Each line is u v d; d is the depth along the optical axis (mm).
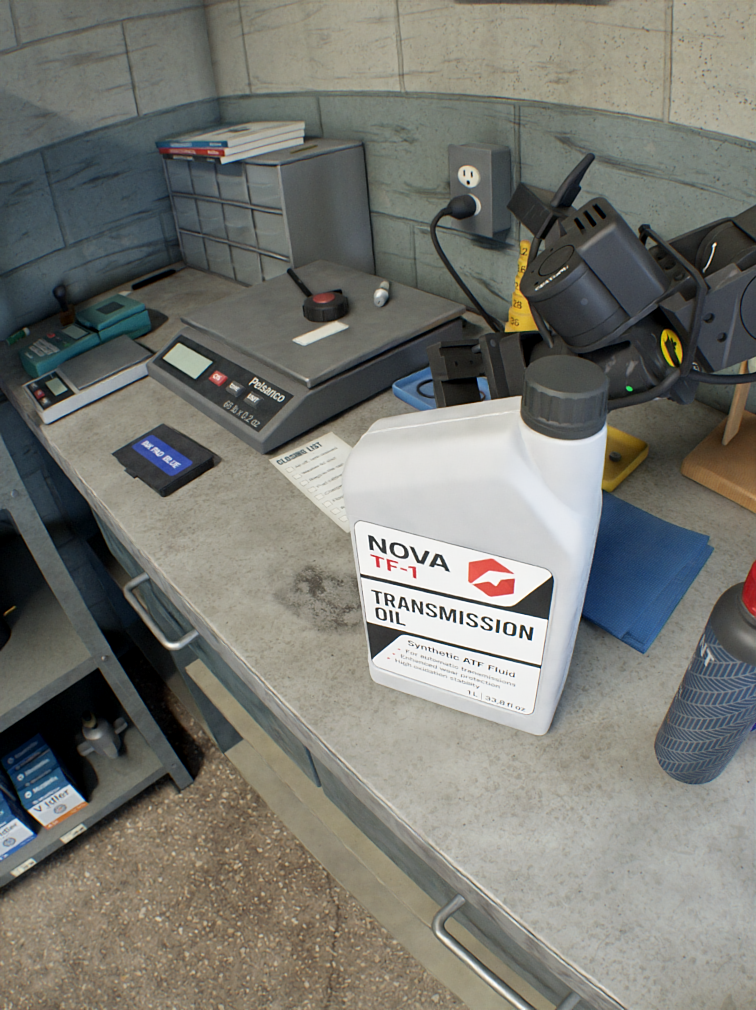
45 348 910
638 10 512
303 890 1195
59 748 1328
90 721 1250
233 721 1047
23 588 1166
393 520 361
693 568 542
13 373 962
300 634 531
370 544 385
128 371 858
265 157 881
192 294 1107
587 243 317
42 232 1039
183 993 1034
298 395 707
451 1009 997
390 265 1040
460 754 441
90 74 931
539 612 360
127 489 694
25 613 1117
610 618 508
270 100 1017
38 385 863
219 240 1082
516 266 851
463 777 428
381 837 545
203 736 1478
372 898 1086
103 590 1534
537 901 358
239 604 559
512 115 712
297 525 628
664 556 550
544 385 284
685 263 318
